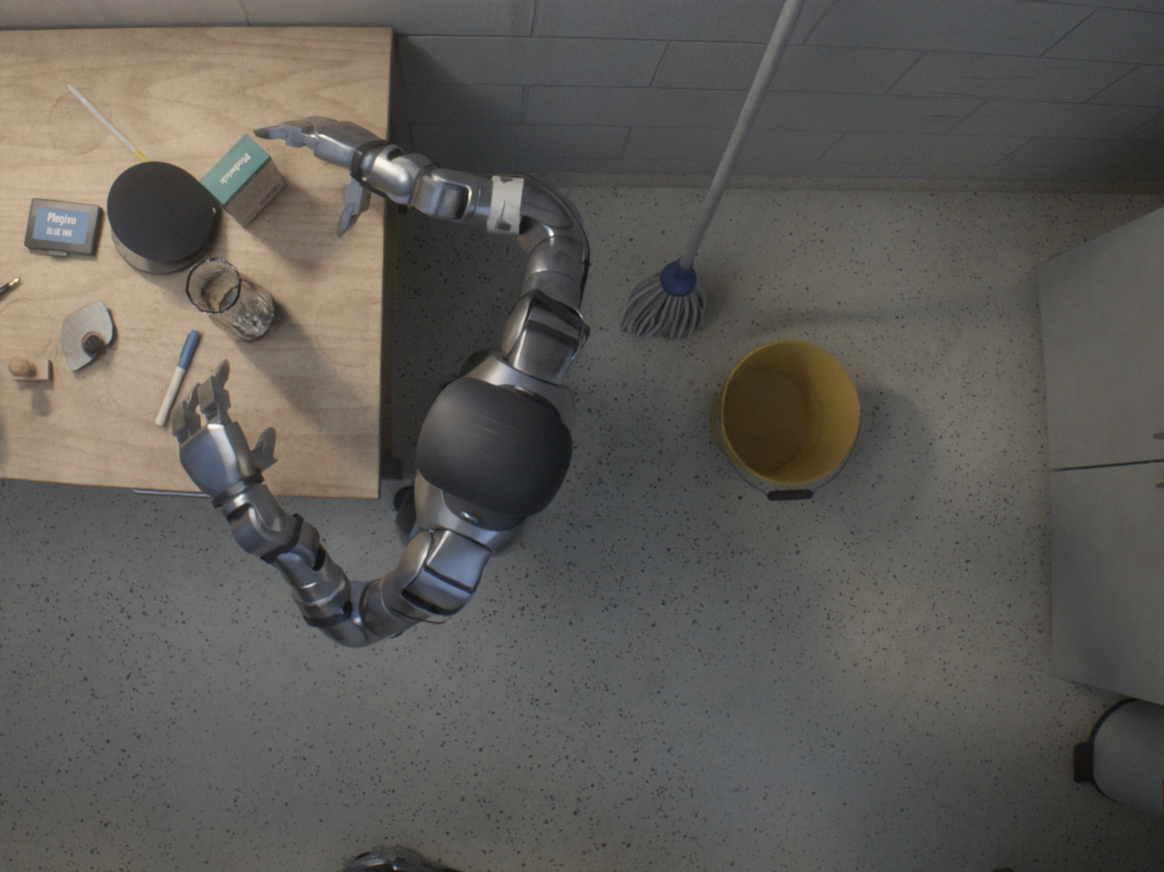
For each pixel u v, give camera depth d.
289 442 1.424
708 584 2.218
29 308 1.449
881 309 2.390
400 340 2.322
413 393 2.294
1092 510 2.025
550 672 2.155
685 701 2.150
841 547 2.249
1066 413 2.170
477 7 1.537
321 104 1.547
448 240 2.383
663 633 2.187
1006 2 1.485
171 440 1.415
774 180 2.376
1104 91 1.820
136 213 1.411
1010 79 1.779
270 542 1.174
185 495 1.483
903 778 2.115
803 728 2.141
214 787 2.048
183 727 2.079
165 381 1.435
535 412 1.017
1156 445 1.815
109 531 2.180
